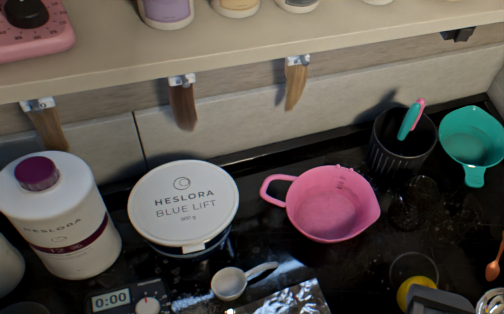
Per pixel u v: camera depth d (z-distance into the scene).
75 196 0.603
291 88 0.753
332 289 0.841
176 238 0.708
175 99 0.666
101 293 0.725
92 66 0.472
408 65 0.907
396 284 0.876
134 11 0.516
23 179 0.569
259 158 0.898
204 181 0.760
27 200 0.583
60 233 0.624
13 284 0.707
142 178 0.736
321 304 0.822
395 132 1.005
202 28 0.529
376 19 0.607
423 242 0.930
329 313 0.818
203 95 0.750
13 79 0.445
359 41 0.603
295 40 0.556
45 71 0.457
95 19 0.498
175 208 0.728
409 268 0.897
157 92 0.704
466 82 1.057
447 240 0.946
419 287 0.716
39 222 0.588
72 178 0.610
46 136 0.617
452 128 1.061
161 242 0.699
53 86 0.462
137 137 0.746
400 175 0.946
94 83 0.480
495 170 1.061
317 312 0.812
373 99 0.950
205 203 0.744
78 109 0.666
